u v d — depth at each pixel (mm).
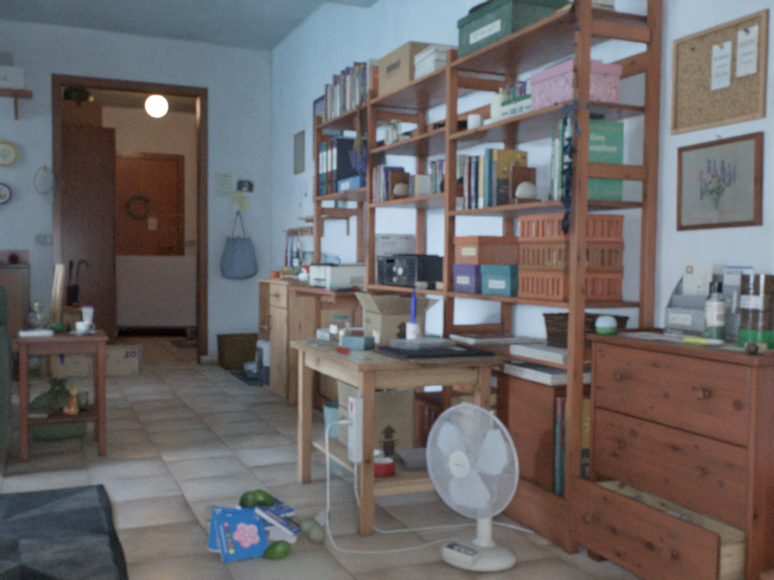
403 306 3160
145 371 6529
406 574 2394
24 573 2356
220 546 2488
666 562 2091
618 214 2835
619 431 2394
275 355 5285
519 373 2846
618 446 2359
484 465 2425
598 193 2613
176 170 10179
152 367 6766
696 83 2481
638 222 2741
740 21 2315
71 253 7917
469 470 2478
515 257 3202
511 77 3392
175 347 8261
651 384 2266
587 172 2515
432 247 4189
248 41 6778
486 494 2454
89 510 2943
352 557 2525
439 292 3383
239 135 6984
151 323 9258
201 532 2739
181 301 9278
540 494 2725
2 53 6024
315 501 3100
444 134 3422
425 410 3565
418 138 3558
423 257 3701
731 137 2344
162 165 10109
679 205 2539
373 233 4122
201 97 6835
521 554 2568
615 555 2278
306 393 3321
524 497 2817
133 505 3025
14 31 6261
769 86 2243
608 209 2786
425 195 3501
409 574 2394
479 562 2416
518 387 2851
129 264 9202
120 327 9227
